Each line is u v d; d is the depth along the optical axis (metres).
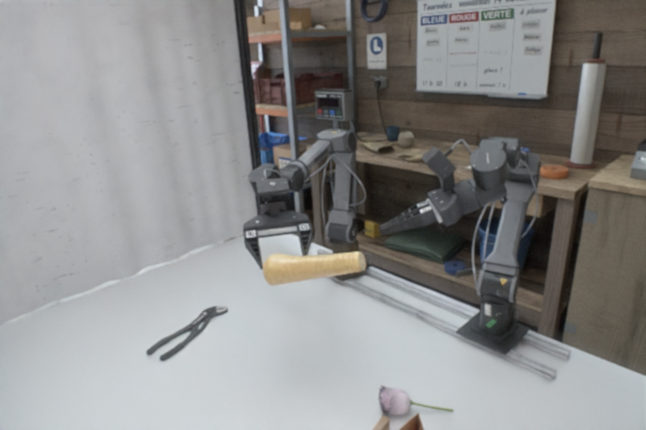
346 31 2.920
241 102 1.648
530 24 2.131
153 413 0.902
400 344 1.070
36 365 1.063
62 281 1.354
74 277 1.373
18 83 1.155
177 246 1.593
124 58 1.322
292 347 1.084
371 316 1.189
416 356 1.025
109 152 1.357
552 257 1.910
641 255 1.659
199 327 1.185
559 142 2.244
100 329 1.198
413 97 2.802
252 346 1.096
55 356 1.094
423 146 2.640
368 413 0.873
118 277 1.466
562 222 1.836
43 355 1.100
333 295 1.301
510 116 2.389
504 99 2.387
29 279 1.286
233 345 1.104
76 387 0.984
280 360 1.040
